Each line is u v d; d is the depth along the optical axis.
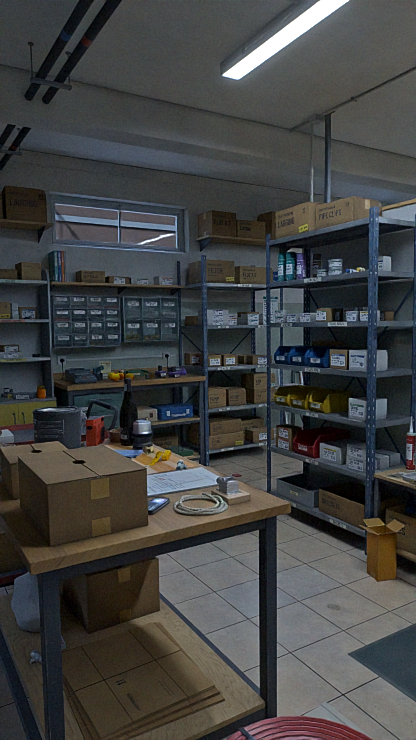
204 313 5.019
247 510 1.523
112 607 2.052
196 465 2.024
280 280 3.720
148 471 1.936
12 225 4.459
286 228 3.641
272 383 5.532
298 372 6.185
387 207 3.324
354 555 3.126
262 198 5.911
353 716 1.843
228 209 5.697
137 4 2.513
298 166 4.268
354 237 3.547
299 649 2.228
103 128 3.397
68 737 1.503
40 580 1.256
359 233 3.475
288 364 3.690
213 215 5.280
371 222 2.953
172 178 5.308
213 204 5.599
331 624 2.411
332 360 3.306
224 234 5.369
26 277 4.429
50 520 1.282
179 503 1.569
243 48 2.877
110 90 3.395
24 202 4.376
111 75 3.218
